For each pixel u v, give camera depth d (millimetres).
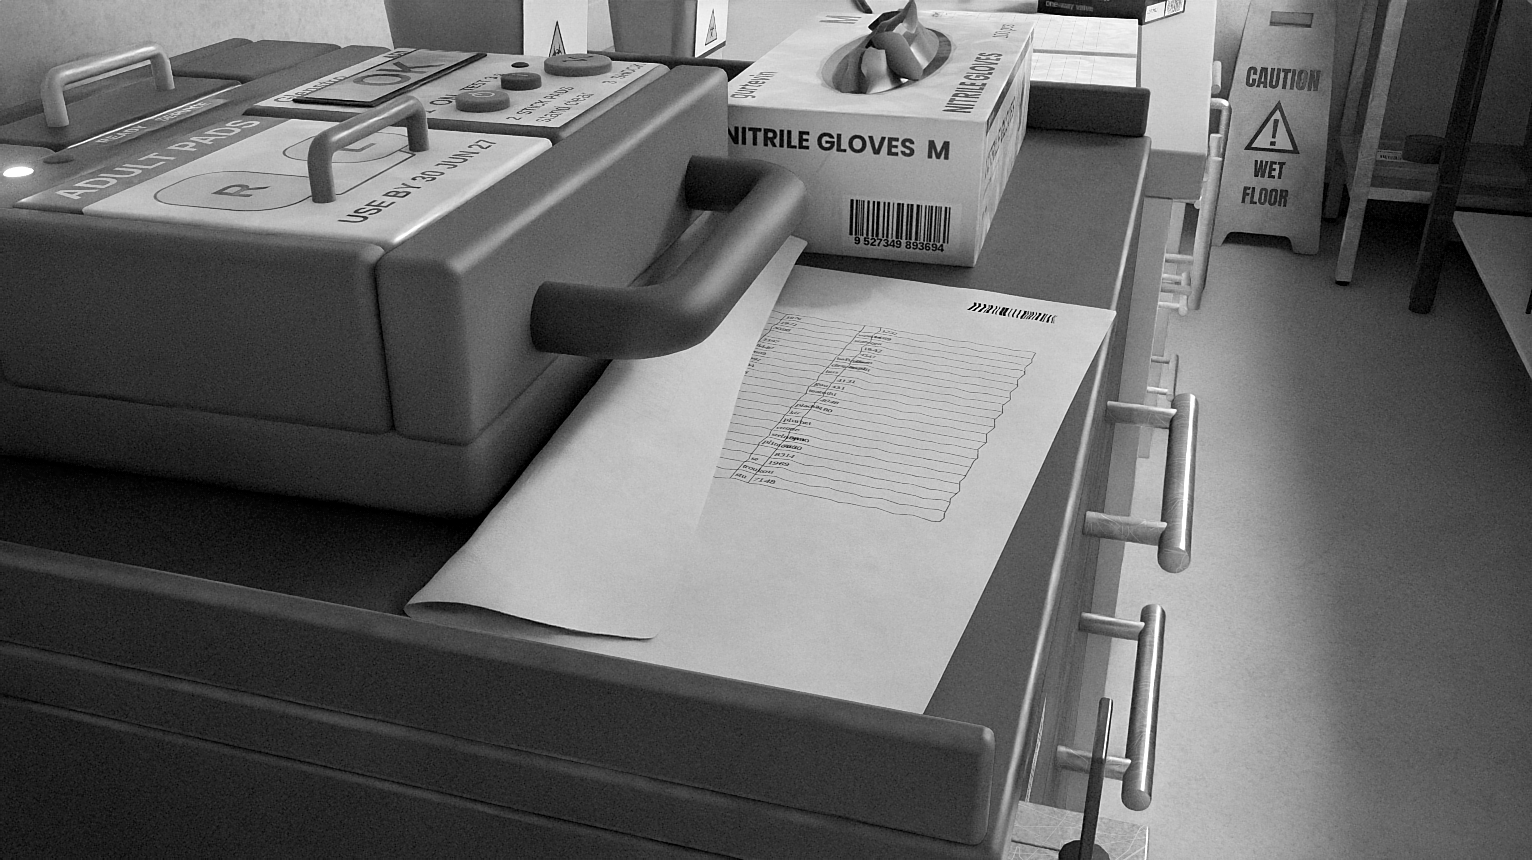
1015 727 326
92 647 344
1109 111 815
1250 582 2174
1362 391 2817
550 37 779
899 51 653
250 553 395
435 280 364
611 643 354
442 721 319
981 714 331
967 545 399
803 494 425
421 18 746
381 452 392
